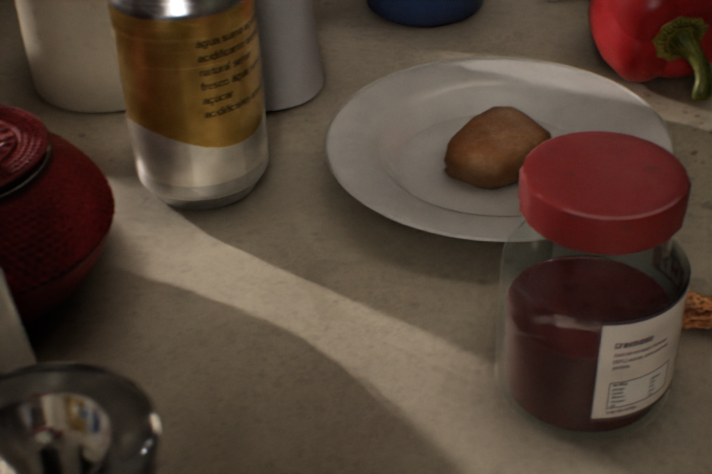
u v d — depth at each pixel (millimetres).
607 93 611
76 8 613
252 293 521
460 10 722
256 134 560
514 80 628
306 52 641
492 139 566
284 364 483
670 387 466
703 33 630
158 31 508
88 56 630
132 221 569
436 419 455
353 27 730
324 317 506
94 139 631
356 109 606
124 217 572
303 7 629
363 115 601
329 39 718
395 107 610
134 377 480
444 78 630
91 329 505
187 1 503
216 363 485
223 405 465
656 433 446
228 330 502
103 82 640
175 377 479
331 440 448
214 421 458
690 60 622
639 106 599
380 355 486
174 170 551
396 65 688
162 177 557
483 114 584
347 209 571
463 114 625
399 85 625
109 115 652
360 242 549
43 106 662
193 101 528
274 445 447
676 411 455
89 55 629
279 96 643
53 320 511
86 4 612
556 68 634
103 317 511
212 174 553
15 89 679
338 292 520
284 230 559
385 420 456
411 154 597
